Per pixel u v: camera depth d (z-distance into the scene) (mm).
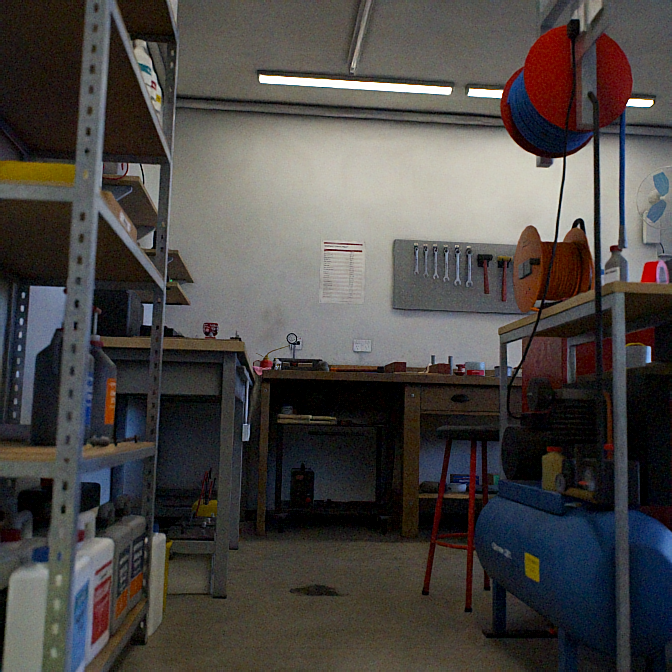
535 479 2273
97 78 1362
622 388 1702
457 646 2194
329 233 5085
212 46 4359
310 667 1970
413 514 4281
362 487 4918
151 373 2237
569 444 2027
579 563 1713
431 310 5085
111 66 1721
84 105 1355
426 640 2246
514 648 2190
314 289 5035
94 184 1341
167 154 2225
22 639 1332
